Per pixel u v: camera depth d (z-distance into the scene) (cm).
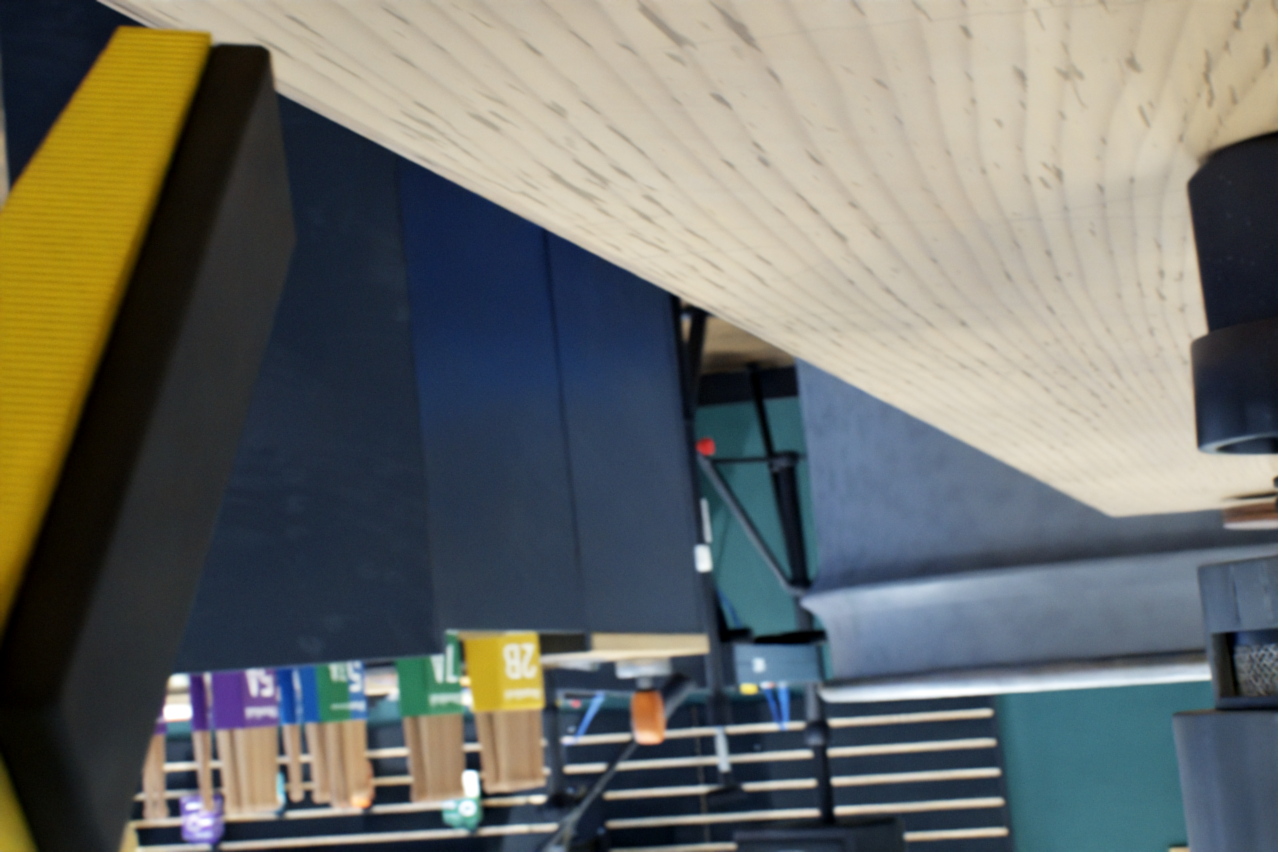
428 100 17.7
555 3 15.4
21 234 7.6
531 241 247.1
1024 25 16.8
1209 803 20.2
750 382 556.5
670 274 25.8
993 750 542.2
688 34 16.4
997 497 150.1
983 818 540.9
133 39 8.4
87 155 7.9
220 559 212.0
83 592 6.6
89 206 7.7
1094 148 21.0
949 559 152.0
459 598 212.1
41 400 7.0
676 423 291.6
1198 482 62.6
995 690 148.8
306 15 15.3
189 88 8.2
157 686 7.5
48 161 7.9
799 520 516.3
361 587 208.3
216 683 217.0
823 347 32.3
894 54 17.3
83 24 222.3
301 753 585.0
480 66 16.8
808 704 510.2
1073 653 146.2
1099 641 145.3
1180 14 16.8
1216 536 142.1
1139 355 35.5
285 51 16.1
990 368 35.8
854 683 160.6
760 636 457.6
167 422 7.3
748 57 17.1
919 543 154.9
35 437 6.9
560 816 329.5
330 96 17.4
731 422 569.5
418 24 15.7
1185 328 32.9
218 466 8.1
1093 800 537.1
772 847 499.4
